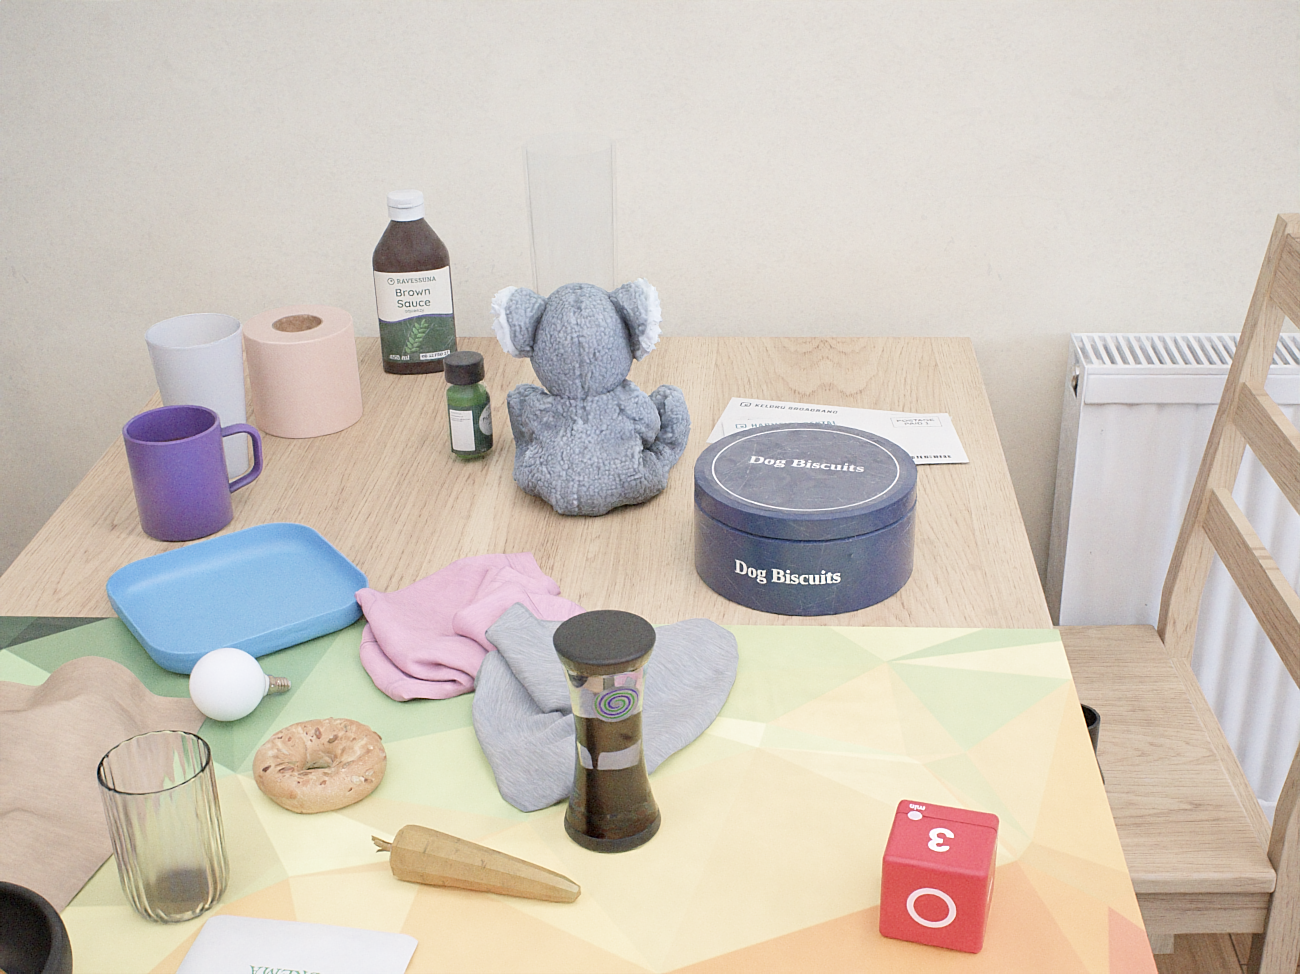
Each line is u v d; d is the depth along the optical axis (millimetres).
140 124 1812
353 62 1764
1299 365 1716
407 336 1735
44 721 1140
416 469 1553
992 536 1407
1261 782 1960
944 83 1731
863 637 1268
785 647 1258
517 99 1770
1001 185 1777
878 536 1282
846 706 1186
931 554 1382
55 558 1418
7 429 1997
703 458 1359
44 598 1357
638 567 1376
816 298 1850
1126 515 1807
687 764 1130
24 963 936
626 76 1751
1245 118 1726
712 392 1695
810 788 1102
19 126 1822
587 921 993
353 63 1765
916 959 956
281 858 1053
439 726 1178
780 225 1814
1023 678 1212
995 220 1795
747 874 1027
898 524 1295
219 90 1788
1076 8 1688
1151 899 1494
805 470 1333
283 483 1535
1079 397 1757
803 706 1187
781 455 1359
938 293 1837
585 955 967
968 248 1811
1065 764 1118
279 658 1264
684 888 1017
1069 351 1818
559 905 1006
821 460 1348
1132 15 1687
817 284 1842
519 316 1430
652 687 1194
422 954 971
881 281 1835
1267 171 1750
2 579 1387
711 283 1850
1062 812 1072
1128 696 1718
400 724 1181
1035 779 1104
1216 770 1602
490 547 1414
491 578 1317
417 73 1765
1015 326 1848
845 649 1253
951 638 1263
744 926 985
